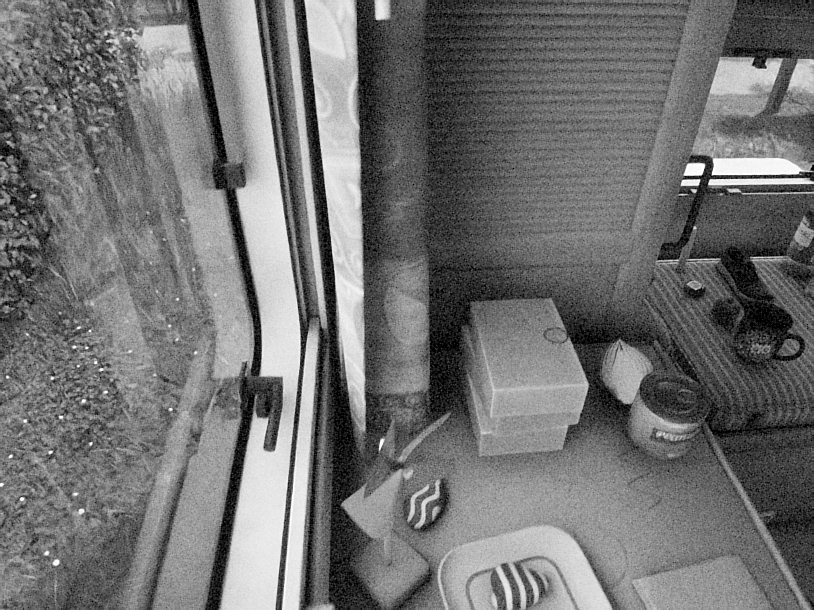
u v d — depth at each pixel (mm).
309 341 617
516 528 597
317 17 376
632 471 651
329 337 660
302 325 642
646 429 654
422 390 614
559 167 692
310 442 511
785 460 1245
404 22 399
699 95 632
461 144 664
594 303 828
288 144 526
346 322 527
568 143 671
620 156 683
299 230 584
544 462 663
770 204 1607
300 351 620
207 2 405
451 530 595
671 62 618
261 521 464
